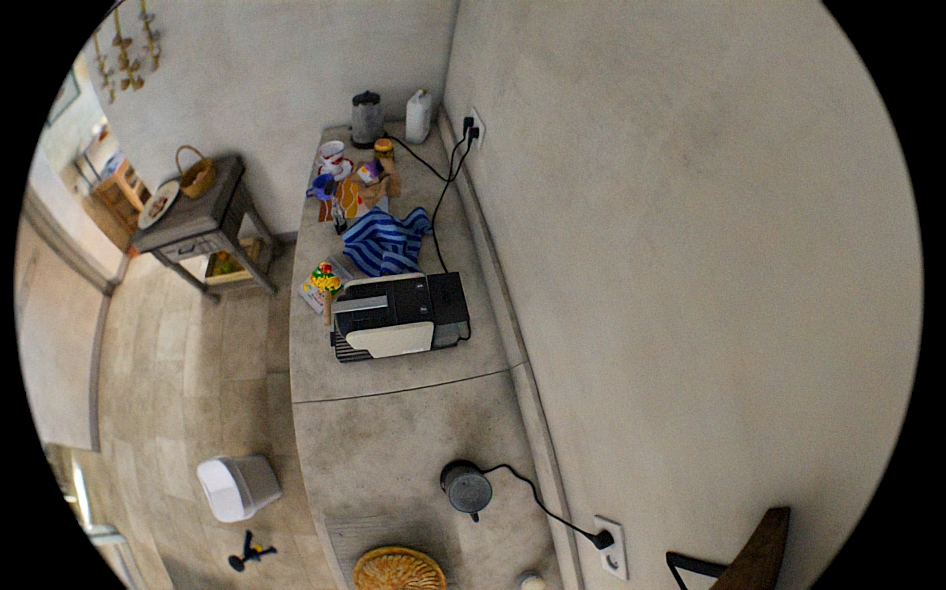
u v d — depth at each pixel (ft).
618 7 0.579
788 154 0.280
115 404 2.227
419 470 1.770
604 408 1.197
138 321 3.549
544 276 1.687
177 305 4.196
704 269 0.648
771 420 0.371
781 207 0.349
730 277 0.554
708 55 0.379
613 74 0.789
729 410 0.535
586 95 0.985
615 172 0.964
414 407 2.005
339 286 2.235
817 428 0.200
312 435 1.716
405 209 2.923
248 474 2.642
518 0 1.164
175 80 1.392
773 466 0.310
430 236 2.806
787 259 0.357
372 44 2.512
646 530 0.773
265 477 3.046
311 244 2.500
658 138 0.709
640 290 0.944
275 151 3.489
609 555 0.976
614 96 0.834
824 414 0.191
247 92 2.345
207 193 2.647
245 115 2.650
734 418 0.510
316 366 1.984
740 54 0.274
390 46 2.619
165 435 2.753
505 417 2.091
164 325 3.857
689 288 0.715
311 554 2.746
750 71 0.276
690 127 0.569
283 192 4.334
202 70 1.594
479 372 2.239
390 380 2.069
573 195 1.274
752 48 0.223
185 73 1.430
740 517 0.347
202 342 4.075
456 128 3.154
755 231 0.448
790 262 0.348
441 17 2.370
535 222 1.698
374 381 2.038
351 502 1.528
